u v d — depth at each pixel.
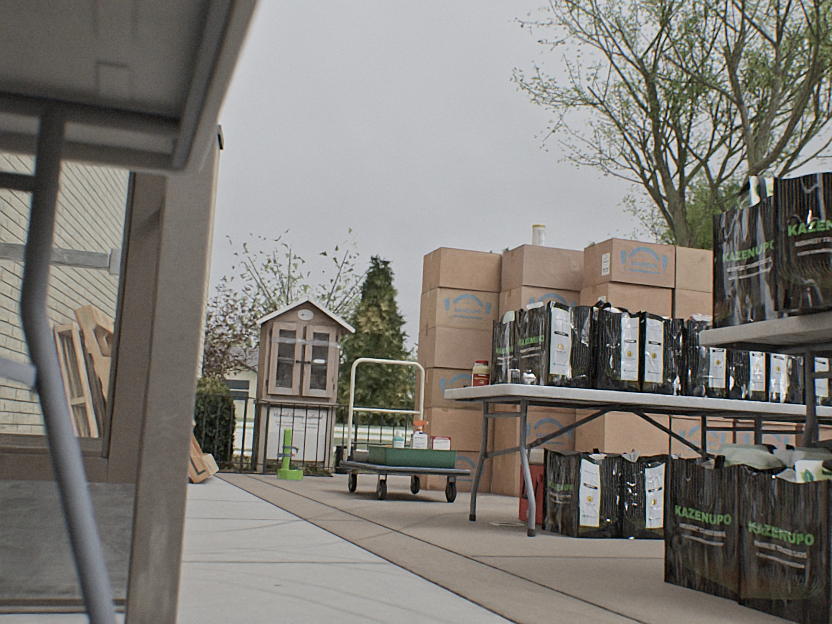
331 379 8.415
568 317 3.849
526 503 4.379
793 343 2.801
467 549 3.162
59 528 1.769
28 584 1.741
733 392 4.081
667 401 3.931
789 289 2.334
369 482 7.519
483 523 4.219
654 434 6.323
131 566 1.389
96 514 1.791
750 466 2.358
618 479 3.832
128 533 1.805
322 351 8.850
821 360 4.282
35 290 0.951
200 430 8.212
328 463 8.015
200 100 0.917
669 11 32.201
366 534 3.484
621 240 6.409
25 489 1.759
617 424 6.240
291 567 2.527
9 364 0.915
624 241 6.415
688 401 3.963
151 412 1.424
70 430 0.950
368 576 2.435
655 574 2.763
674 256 6.532
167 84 0.952
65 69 0.925
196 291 1.467
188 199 1.480
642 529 3.831
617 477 3.831
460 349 6.917
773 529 2.170
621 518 3.816
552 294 6.763
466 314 6.981
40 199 0.964
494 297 7.067
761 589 2.195
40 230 0.960
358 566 2.613
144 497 1.406
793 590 2.083
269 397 8.239
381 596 2.137
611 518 3.799
